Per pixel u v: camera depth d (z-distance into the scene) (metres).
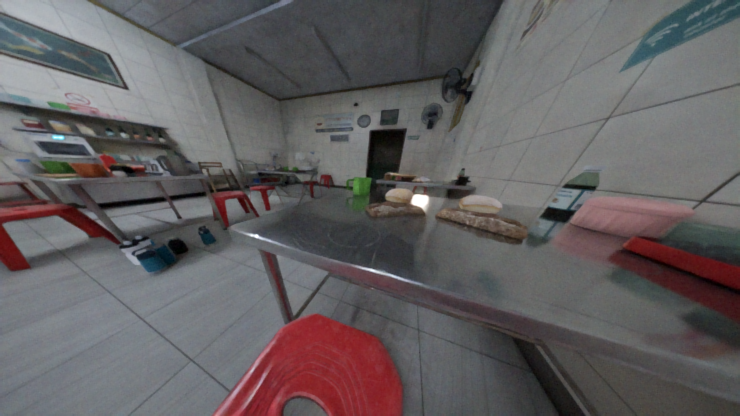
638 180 0.363
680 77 0.336
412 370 0.486
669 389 0.271
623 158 0.398
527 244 0.245
